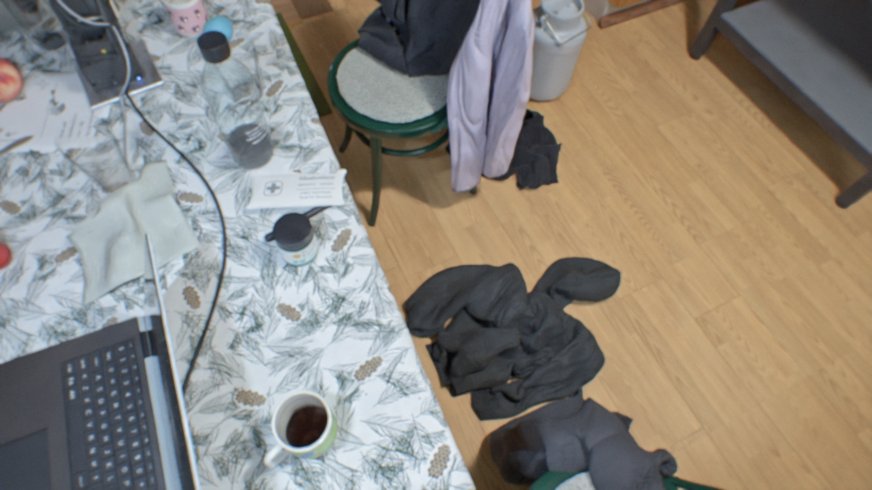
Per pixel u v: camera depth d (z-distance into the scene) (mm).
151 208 961
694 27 2386
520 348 1582
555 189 1941
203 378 833
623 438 1047
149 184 996
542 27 1871
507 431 1378
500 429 1456
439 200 1908
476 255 1804
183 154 1036
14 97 1086
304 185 996
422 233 1841
